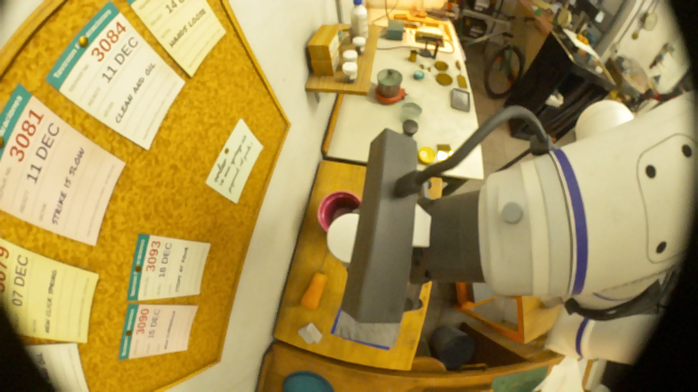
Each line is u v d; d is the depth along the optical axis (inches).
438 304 44.62
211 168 10.24
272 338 20.67
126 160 5.29
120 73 4.45
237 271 12.97
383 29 45.88
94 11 2.69
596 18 17.72
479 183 59.23
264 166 15.91
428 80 37.42
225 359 10.94
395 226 4.32
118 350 3.04
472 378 13.07
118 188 4.96
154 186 6.68
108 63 3.87
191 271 8.60
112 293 3.91
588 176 2.00
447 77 36.40
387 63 41.16
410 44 43.73
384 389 15.05
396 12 52.58
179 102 7.53
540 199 2.82
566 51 30.80
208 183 10.06
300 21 18.16
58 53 1.99
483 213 4.10
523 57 63.69
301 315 21.25
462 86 35.02
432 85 36.67
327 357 20.97
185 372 6.23
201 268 9.35
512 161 4.79
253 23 11.80
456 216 4.80
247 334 14.80
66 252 2.48
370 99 36.89
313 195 29.05
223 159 11.11
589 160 2.10
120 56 4.25
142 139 5.85
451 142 30.48
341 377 16.79
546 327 14.15
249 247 15.45
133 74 4.98
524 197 3.09
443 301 44.72
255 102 13.45
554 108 46.09
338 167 30.57
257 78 13.11
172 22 5.95
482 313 39.77
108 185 4.47
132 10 4.06
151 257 6.24
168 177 7.43
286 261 23.81
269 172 16.61
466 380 13.17
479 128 3.23
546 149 3.51
